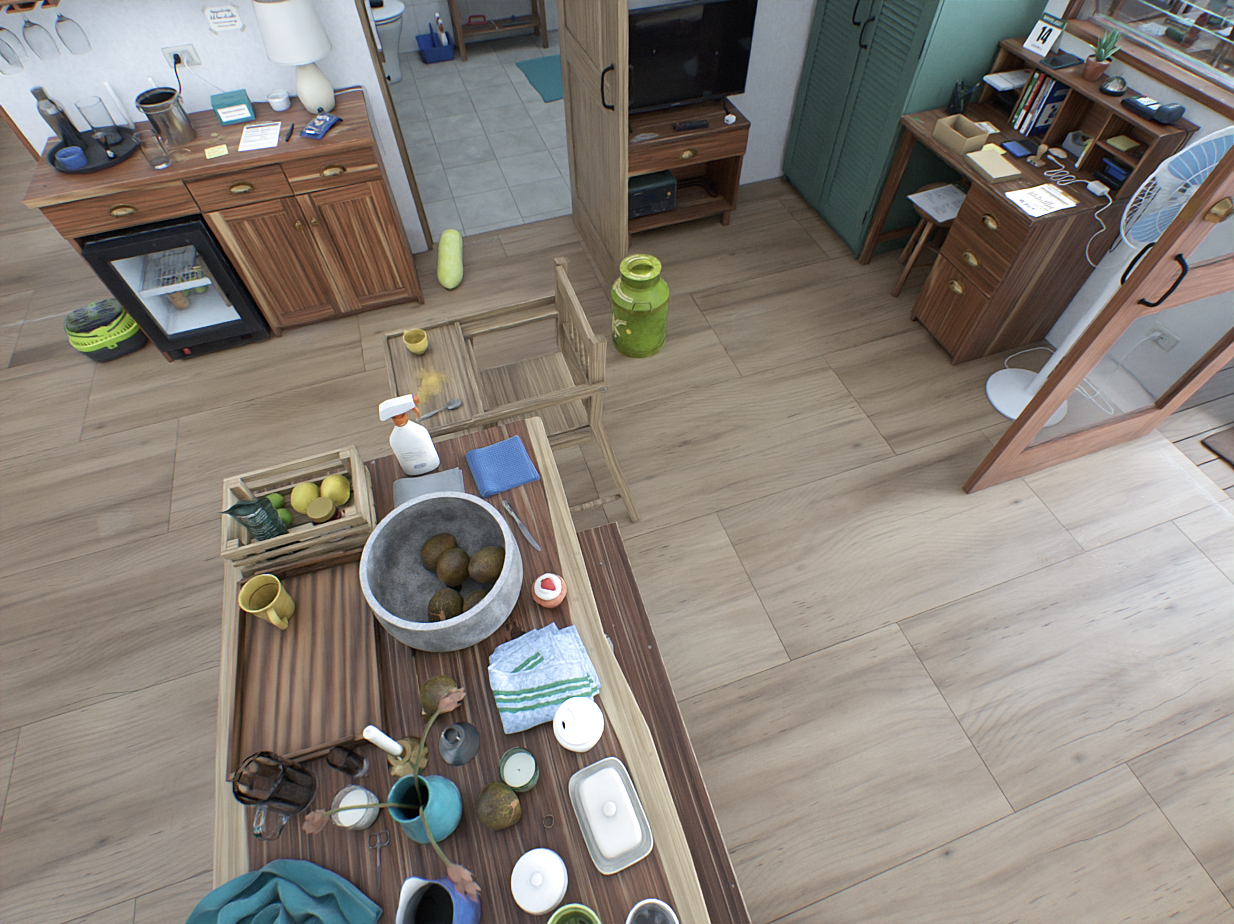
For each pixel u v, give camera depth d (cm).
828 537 231.1
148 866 173.5
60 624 215.7
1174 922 162.4
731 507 239.4
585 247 336.2
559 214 354.6
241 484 145.3
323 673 129.5
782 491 243.3
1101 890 166.8
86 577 226.1
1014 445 215.9
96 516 241.4
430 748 121.4
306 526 149.7
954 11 236.7
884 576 221.6
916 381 275.8
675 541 231.2
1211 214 142.0
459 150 397.8
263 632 134.8
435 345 188.9
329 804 115.9
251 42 242.8
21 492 248.5
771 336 293.9
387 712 125.5
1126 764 184.8
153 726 195.5
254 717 124.5
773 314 302.8
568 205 359.7
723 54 285.3
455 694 104.8
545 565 144.1
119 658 208.4
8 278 329.4
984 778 183.4
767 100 333.3
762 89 327.5
